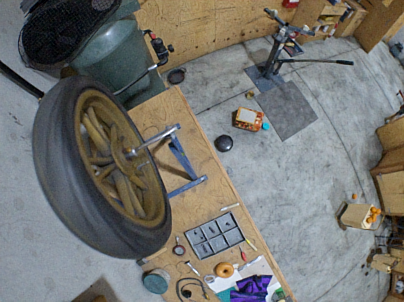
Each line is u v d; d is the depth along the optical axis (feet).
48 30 1.273
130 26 2.268
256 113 5.372
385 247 4.250
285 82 6.359
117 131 2.023
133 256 0.935
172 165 2.747
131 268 2.067
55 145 0.630
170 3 3.648
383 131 5.252
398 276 2.682
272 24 6.326
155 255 2.326
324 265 4.526
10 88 0.952
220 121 5.982
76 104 0.951
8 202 0.663
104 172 1.186
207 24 5.099
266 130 5.883
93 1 1.354
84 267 1.237
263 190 5.393
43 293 0.474
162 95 3.058
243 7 4.834
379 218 4.764
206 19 4.848
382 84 6.621
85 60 2.085
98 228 0.709
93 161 1.117
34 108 1.473
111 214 0.796
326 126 5.902
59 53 1.638
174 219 2.537
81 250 1.379
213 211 2.564
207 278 2.271
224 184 2.664
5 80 0.834
